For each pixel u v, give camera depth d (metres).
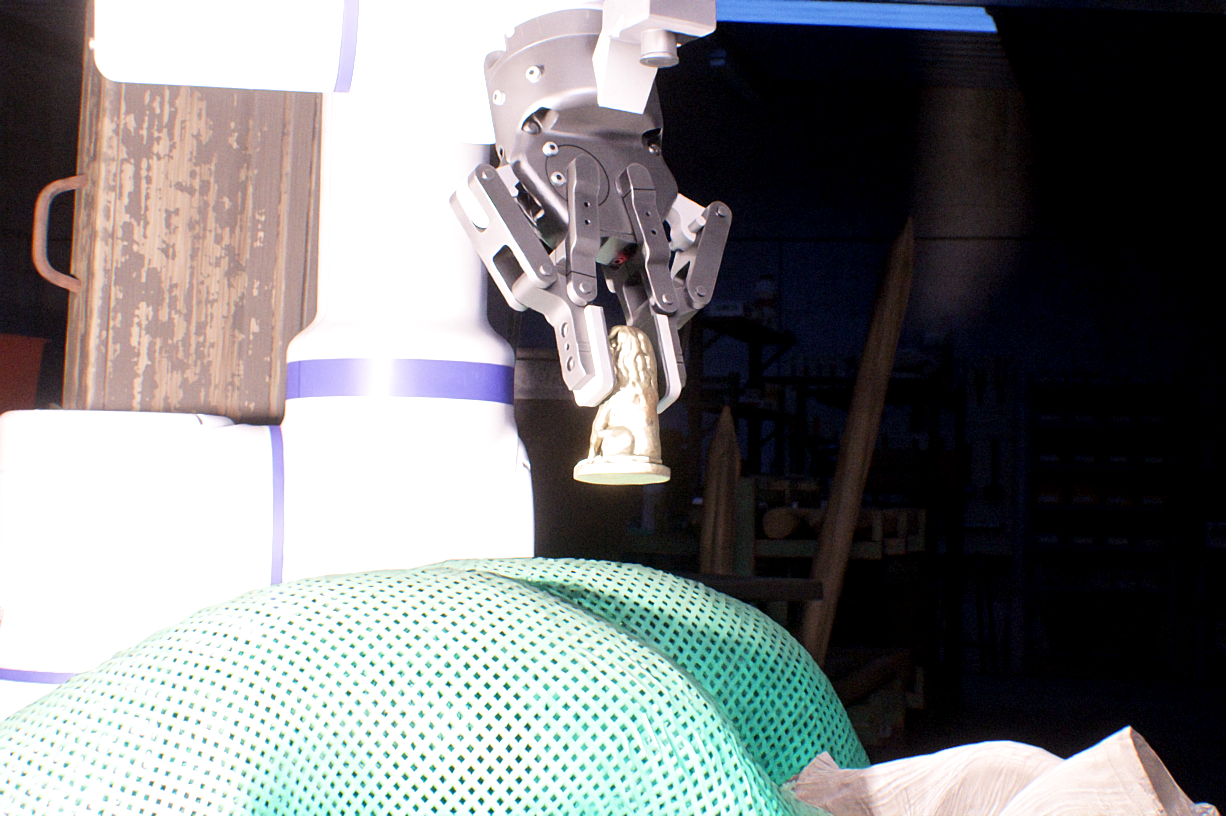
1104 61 12.872
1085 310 13.796
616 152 1.085
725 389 11.867
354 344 1.636
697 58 13.824
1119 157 13.803
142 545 1.589
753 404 9.652
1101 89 13.769
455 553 1.629
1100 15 11.641
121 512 1.587
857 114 14.142
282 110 1.896
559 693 1.248
